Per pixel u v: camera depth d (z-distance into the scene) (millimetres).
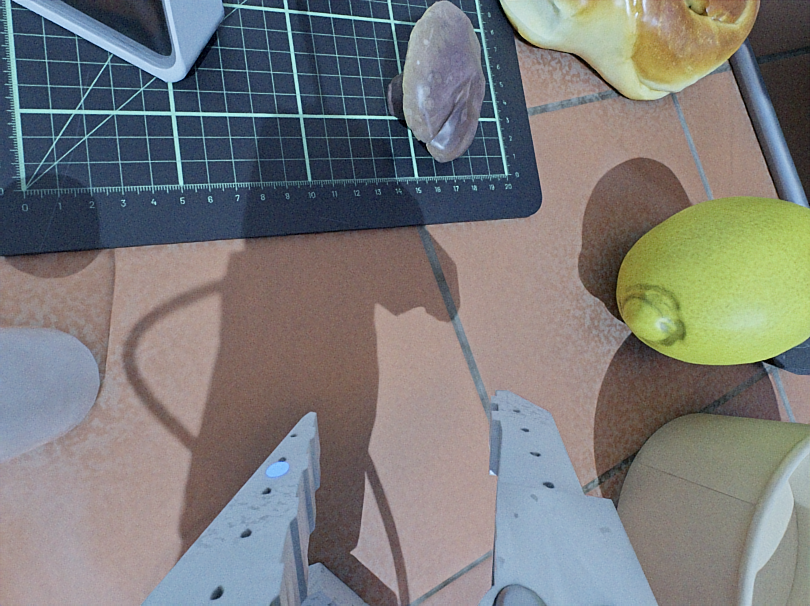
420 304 155
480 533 152
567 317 176
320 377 140
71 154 122
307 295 142
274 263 140
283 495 67
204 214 131
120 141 126
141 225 125
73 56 125
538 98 184
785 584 187
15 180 117
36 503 112
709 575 127
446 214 159
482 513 153
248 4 144
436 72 117
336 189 146
